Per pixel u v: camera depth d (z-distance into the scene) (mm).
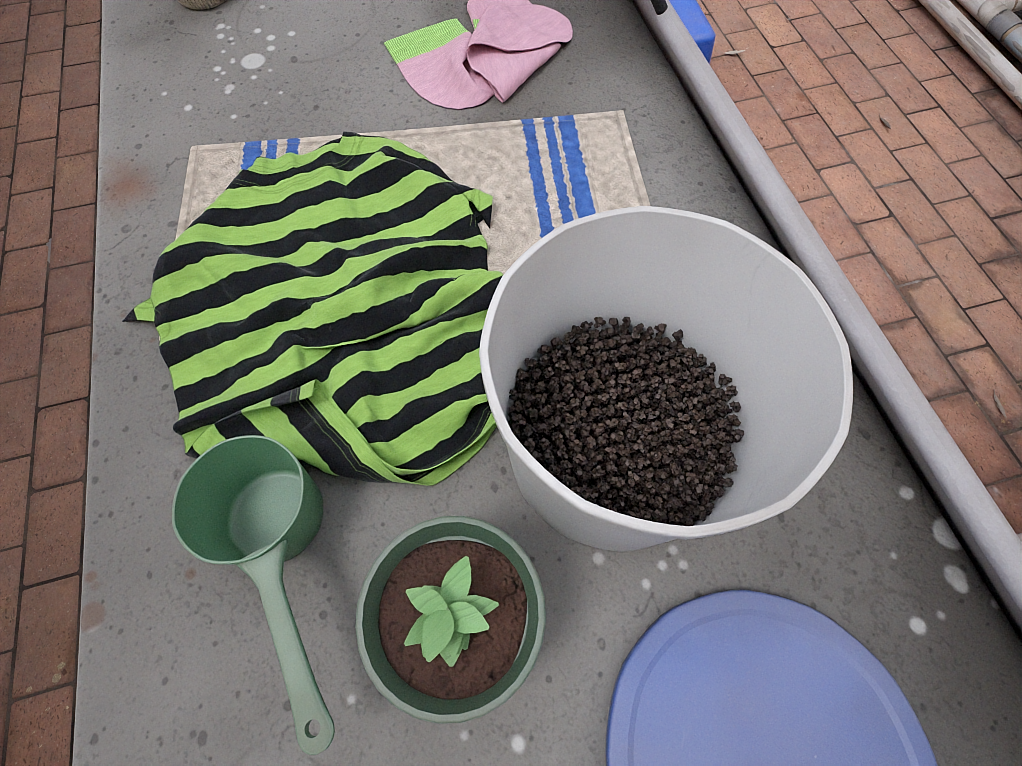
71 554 1189
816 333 304
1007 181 1576
